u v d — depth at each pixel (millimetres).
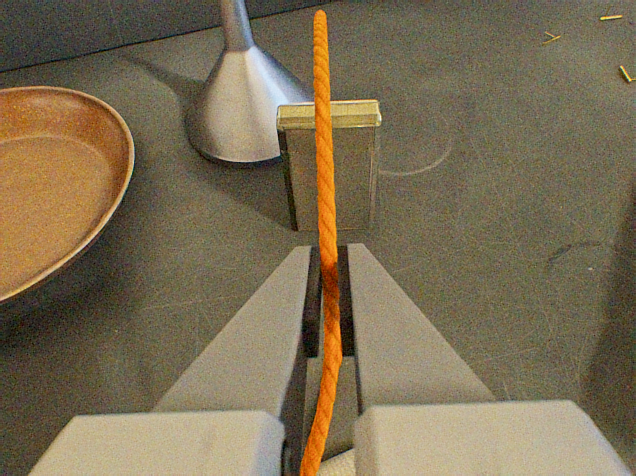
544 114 282
